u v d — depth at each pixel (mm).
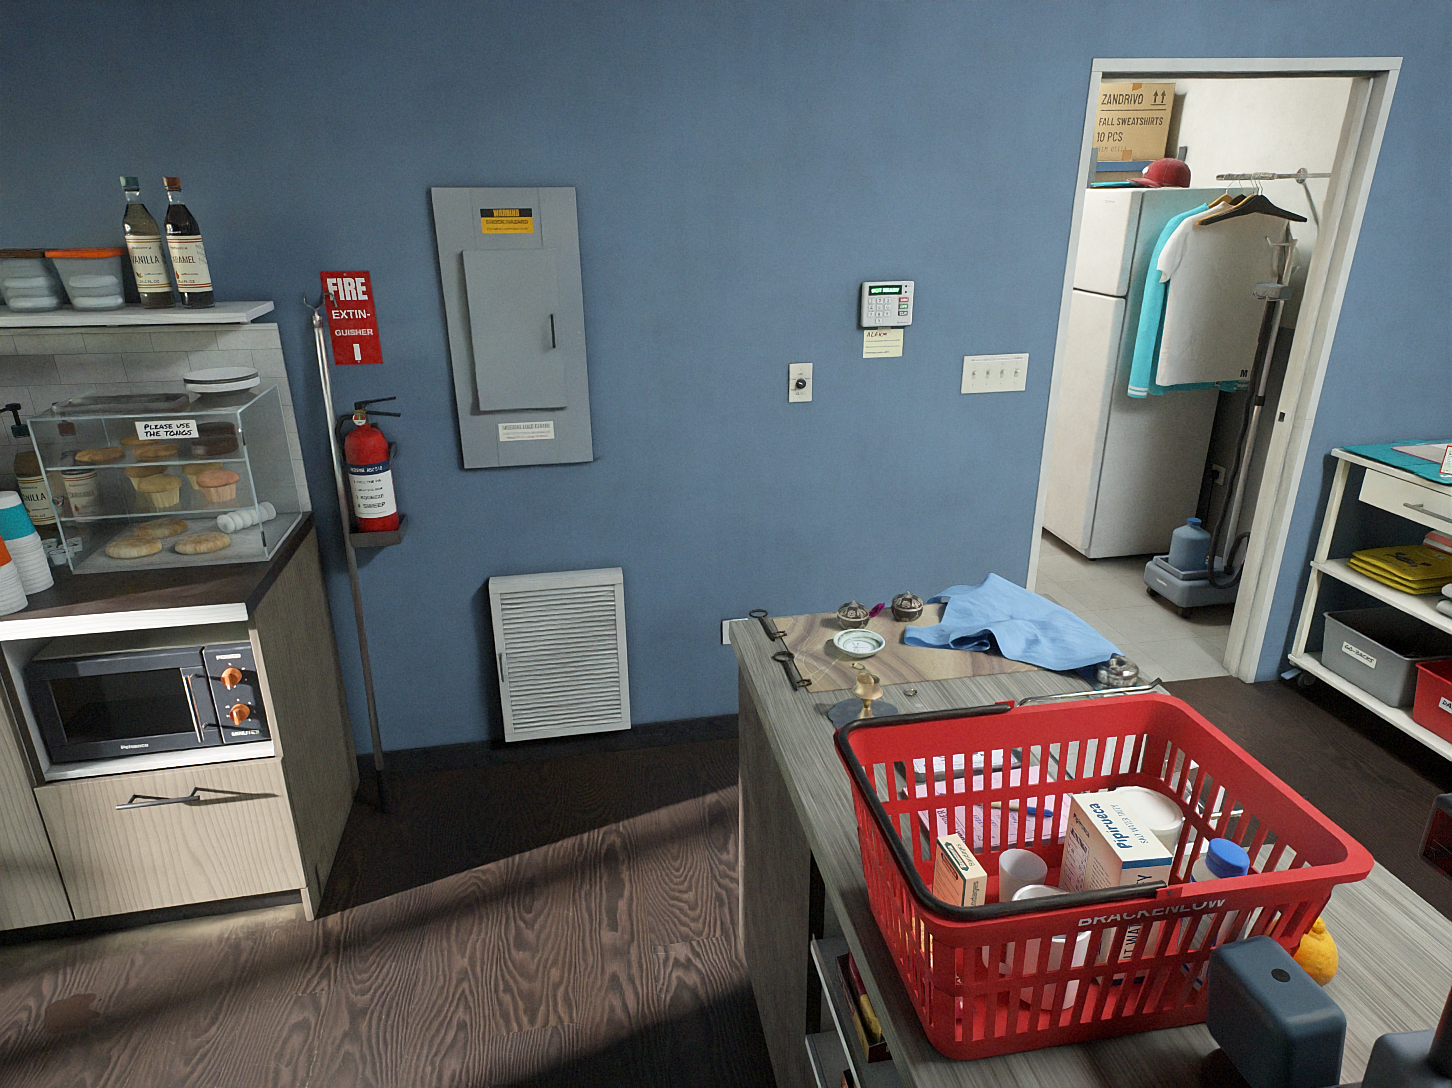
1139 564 4449
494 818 2704
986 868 1164
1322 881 865
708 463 2731
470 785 2853
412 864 2528
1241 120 4122
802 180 2494
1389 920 1108
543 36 2266
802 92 2416
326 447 2517
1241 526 4280
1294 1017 800
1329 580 3306
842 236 2566
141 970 2209
